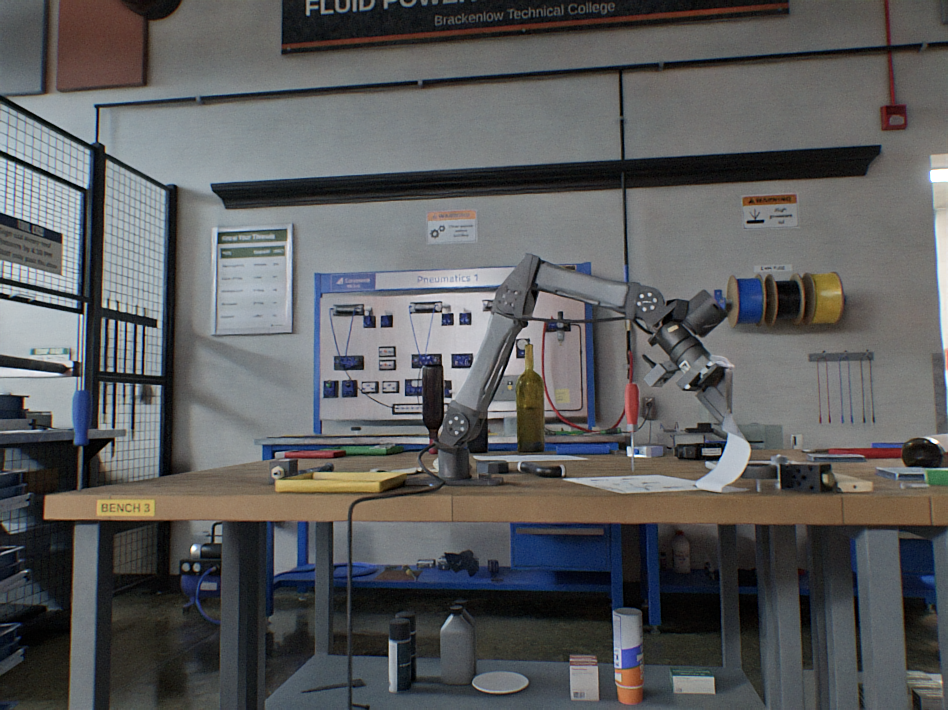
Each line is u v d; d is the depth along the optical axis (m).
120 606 4.093
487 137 4.399
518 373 4.089
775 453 2.284
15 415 1.801
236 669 1.903
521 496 1.235
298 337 4.454
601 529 3.490
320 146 4.535
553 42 4.393
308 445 3.750
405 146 4.462
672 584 3.604
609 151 4.294
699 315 1.319
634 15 4.314
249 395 4.465
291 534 4.360
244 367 4.484
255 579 2.039
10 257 3.257
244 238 4.545
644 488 1.307
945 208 6.248
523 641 3.372
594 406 4.029
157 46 4.739
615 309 1.370
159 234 4.458
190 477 1.687
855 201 4.089
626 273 4.163
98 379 3.821
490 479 1.415
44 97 4.818
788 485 1.260
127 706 2.678
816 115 4.155
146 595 4.336
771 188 4.155
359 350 4.221
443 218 4.392
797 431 4.030
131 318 4.210
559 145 4.337
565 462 2.012
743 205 4.166
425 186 4.383
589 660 2.195
